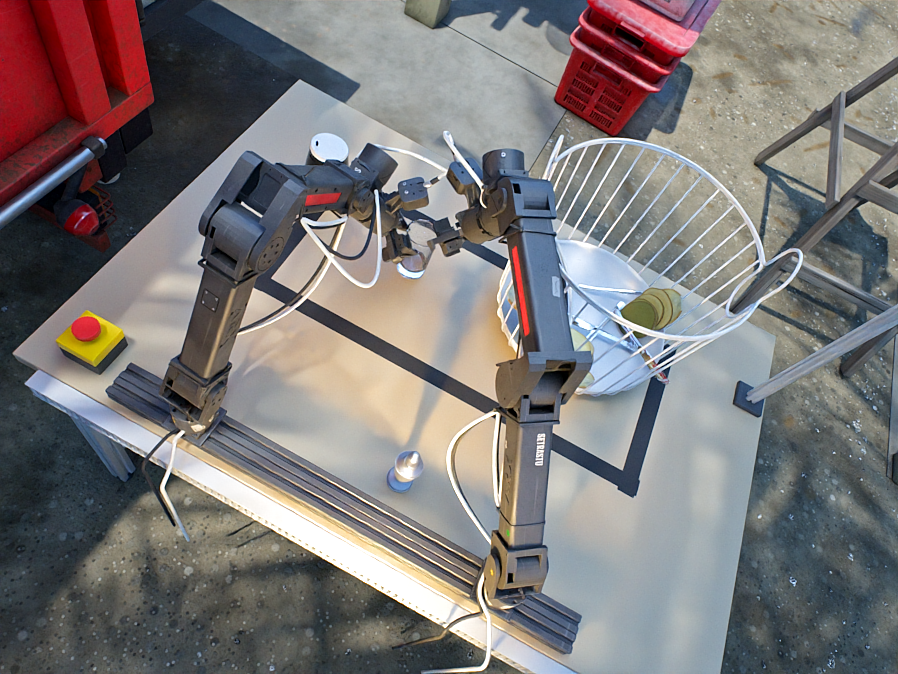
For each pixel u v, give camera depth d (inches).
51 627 55.83
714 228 103.41
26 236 73.50
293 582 62.20
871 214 115.59
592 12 95.00
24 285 70.55
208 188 48.48
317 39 102.80
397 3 112.74
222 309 30.57
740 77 128.03
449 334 47.21
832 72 137.82
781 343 94.21
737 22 138.77
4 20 36.09
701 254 99.61
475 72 108.49
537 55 115.22
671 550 42.93
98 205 62.14
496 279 50.89
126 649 56.32
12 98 39.28
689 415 48.85
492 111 104.53
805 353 94.37
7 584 56.61
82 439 64.05
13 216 40.48
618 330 50.73
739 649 69.73
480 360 46.74
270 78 95.83
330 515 37.47
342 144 46.91
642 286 51.40
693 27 93.58
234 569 61.51
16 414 63.73
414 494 40.54
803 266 84.58
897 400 94.11
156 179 81.77
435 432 43.02
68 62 39.51
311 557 63.72
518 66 112.24
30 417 63.91
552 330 29.81
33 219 74.78
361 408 42.58
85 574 58.37
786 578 75.35
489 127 102.39
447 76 106.16
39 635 55.35
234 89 92.91
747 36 136.81
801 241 85.09
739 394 50.46
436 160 55.91
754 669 69.04
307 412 41.52
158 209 79.61
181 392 34.27
